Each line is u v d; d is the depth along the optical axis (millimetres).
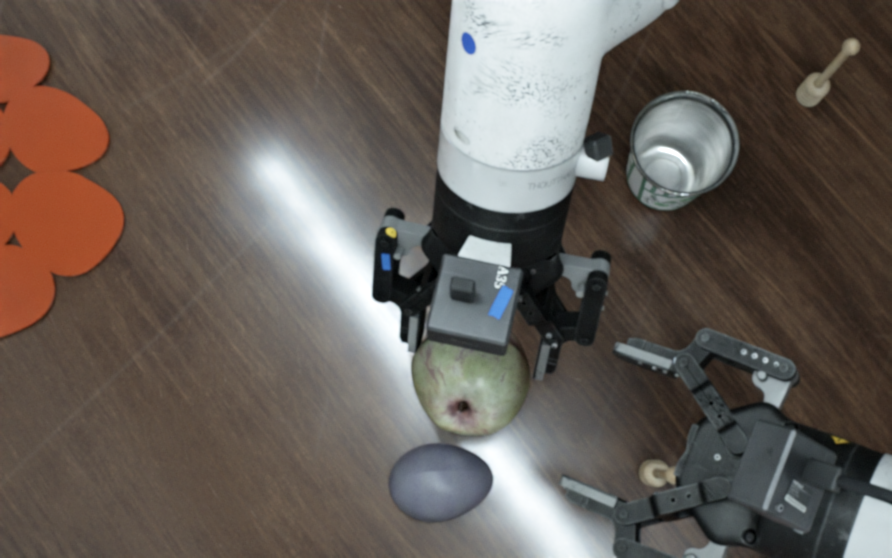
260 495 832
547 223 562
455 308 533
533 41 470
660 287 855
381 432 839
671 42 888
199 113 883
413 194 870
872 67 883
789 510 503
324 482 833
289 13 896
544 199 545
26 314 851
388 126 879
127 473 836
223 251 864
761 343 847
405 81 886
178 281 860
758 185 868
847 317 849
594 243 862
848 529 532
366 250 863
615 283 856
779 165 870
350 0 898
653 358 625
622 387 842
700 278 856
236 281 860
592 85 511
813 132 874
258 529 828
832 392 840
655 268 858
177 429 841
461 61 499
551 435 837
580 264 611
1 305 852
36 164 871
